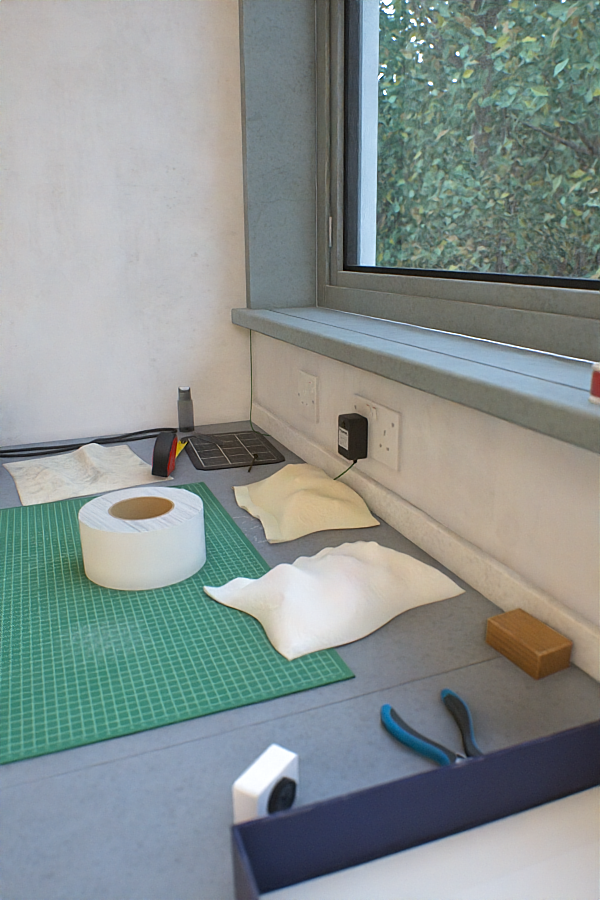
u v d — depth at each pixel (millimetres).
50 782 509
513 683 626
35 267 1335
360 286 1310
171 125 1360
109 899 413
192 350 1502
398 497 973
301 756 538
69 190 1321
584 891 409
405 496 969
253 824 399
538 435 691
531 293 864
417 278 1115
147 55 1307
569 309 805
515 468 731
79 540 937
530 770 469
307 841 417
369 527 982
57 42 1243
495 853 440
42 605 765
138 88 1318
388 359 836
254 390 1582
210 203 1431
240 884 385
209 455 1319
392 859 438
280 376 1409
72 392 1427
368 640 699
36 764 528
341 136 1329
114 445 1399
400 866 432
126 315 1428
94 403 1451
